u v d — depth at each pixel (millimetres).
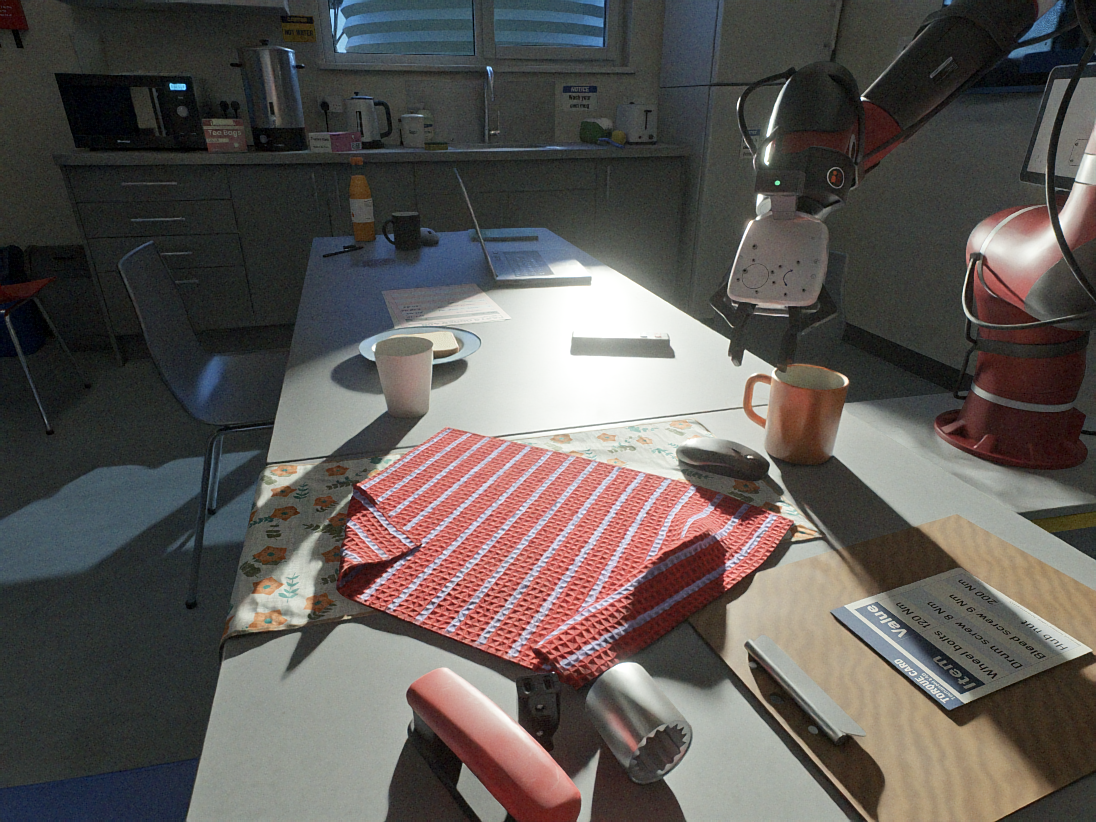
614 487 726
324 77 3358
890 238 3077
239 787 415
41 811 682
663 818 396
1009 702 470
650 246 3536
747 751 436
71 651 1513
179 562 1798
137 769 712
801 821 395
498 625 536
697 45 3295
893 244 3064
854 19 3161
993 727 451
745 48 3147
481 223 3264
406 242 1905
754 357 1107
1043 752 435
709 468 756
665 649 516
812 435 756
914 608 551
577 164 3268
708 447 761
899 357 3099
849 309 3380
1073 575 599
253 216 3000
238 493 2113
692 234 3537
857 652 510
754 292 773
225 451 2367
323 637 528
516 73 3572
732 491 723
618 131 3465
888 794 407
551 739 437
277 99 2916
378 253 1879
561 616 544
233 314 3145
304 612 553
